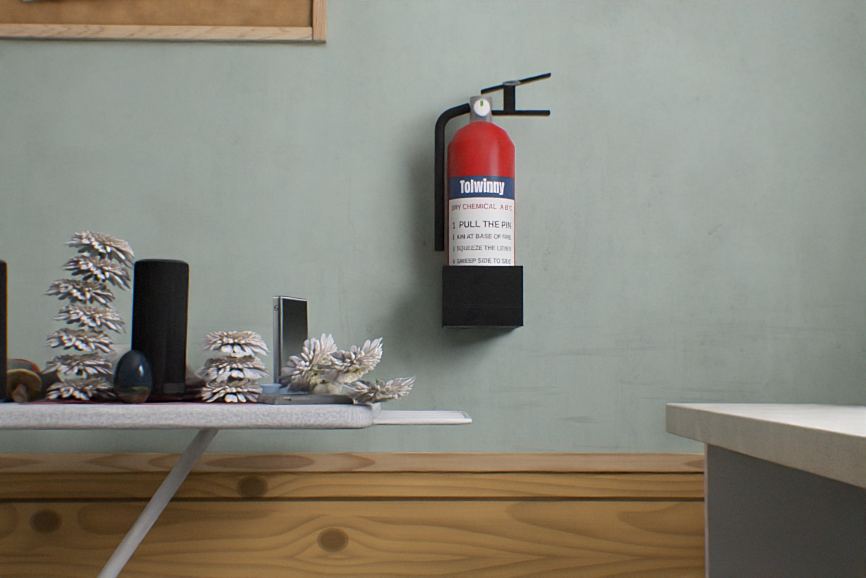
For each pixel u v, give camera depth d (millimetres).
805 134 2201
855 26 2213
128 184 2184
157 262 1761
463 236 2072
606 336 2178
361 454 2150
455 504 2154
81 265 1754
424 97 2198
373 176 2189
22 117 2189
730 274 2186
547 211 2189
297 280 2178
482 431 2166
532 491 2157
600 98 2201
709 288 2184
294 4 2191
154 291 1758
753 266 2187
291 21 2189
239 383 1766
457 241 2079
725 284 2185
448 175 2109
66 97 2192
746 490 1749
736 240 2189
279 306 1955
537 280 2182
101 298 1779
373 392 1703
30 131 2188
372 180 2189
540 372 2173
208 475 2153
